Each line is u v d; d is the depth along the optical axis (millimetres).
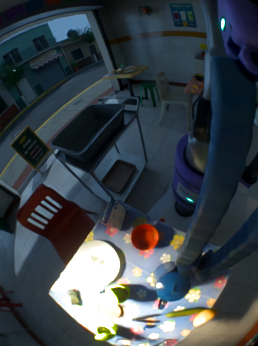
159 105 2383
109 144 885
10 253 1362
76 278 481
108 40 2118
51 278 1095
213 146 70
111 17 1666
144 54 2461
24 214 751
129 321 316
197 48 1664
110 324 308
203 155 405
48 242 1382
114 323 315
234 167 65
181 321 263
